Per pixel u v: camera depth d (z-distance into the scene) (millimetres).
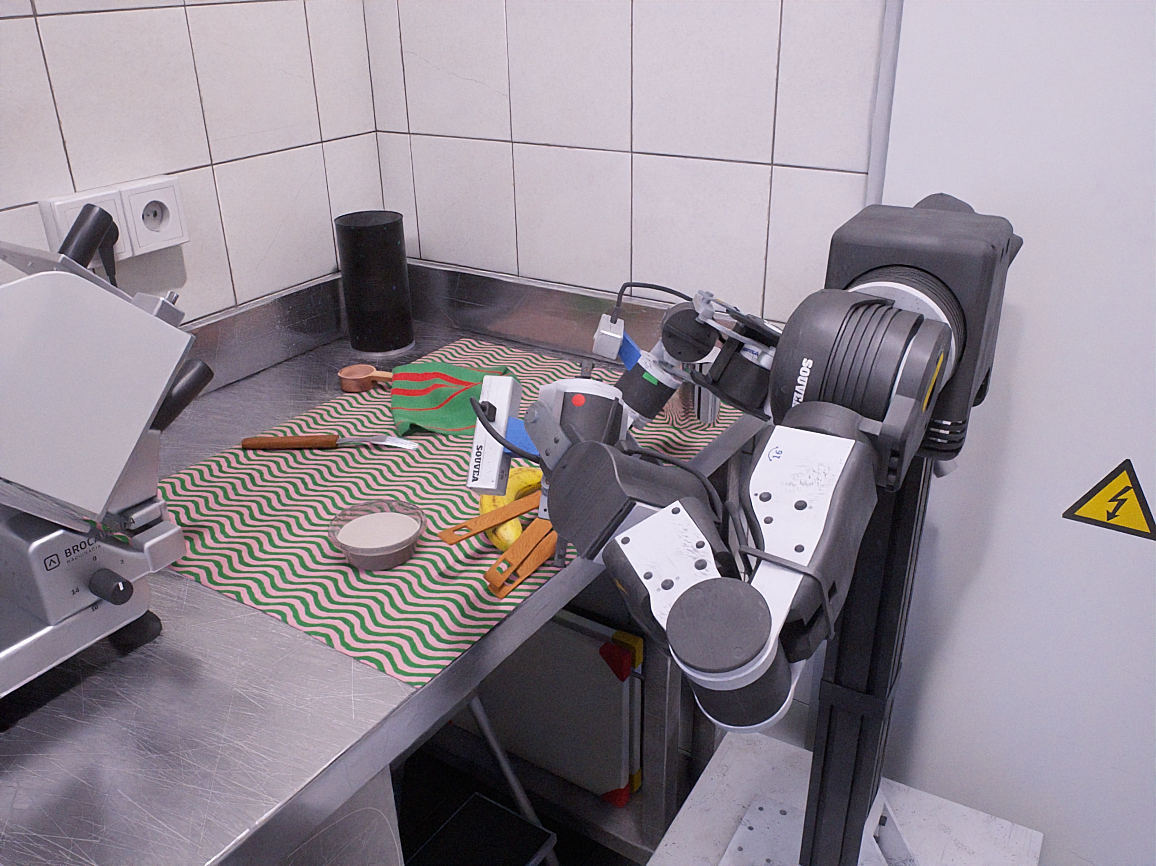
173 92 1217
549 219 1396
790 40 1105
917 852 1126
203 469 1136
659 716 1349
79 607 762
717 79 1173
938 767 1300
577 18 1248
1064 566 1095
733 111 1177
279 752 718
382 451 1165
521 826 1472
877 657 880
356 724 744
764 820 1165
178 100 1225
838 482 556
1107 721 1136
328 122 1438
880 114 1051
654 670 1319
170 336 773
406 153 1503
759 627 503
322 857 741
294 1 1336
